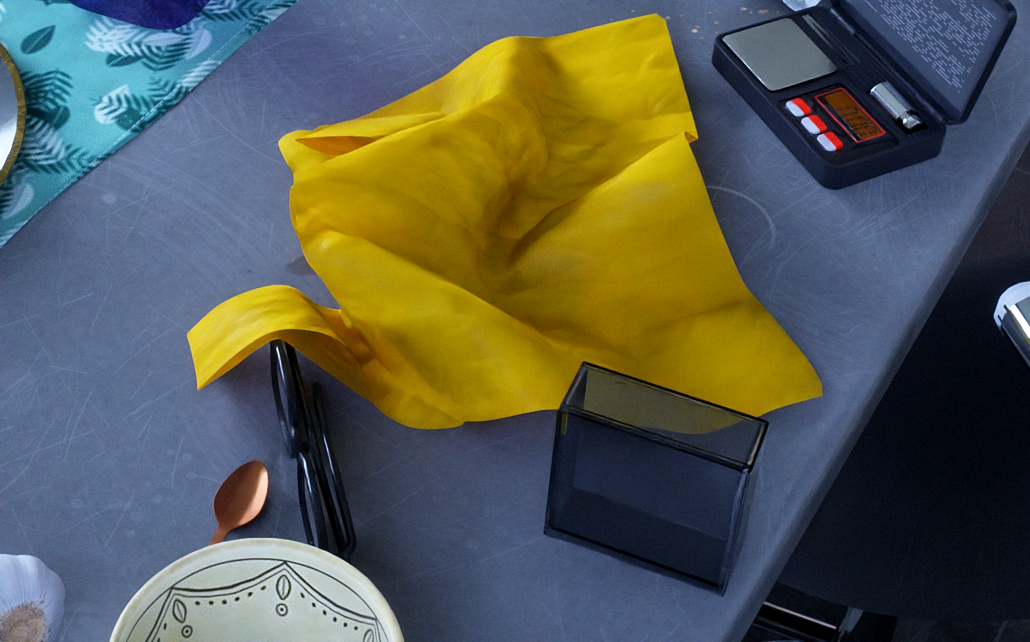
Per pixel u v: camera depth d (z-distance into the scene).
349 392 1.019
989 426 1.435
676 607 0.924
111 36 1.226
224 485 0.967
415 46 1.223
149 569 0.938
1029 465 1.407
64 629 0.913
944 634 1.985
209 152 1.151
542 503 0.968
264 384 1.023
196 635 0.841
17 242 1.096
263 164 1.144
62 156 1.146
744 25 1.240
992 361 1.486
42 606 0.878
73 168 1.139
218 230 1.104
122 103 1.181
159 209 1.116
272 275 1.079
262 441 0.995
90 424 1.002
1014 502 1.383
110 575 0.935
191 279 1.077
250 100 1.185
